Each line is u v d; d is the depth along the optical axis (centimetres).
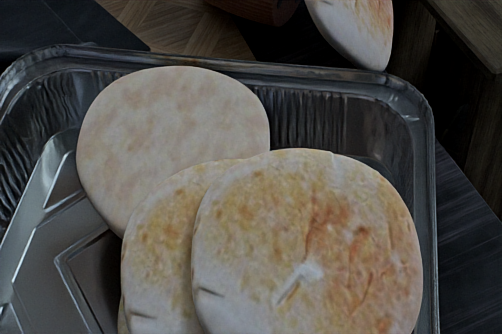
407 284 38.1
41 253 48.9
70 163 53.9
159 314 38.0
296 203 39.5
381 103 49.0
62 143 55.0
